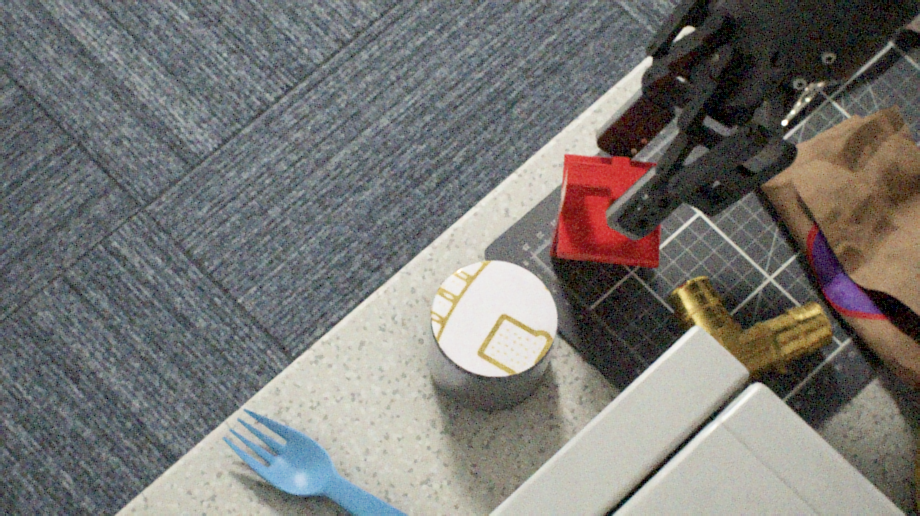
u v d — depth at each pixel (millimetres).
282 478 1078
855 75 1192
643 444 828
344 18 2242
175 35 2224
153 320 2098
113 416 2057
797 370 1121
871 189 1148
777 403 836
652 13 2263
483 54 2233
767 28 985
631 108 1084
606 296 1132
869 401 1119
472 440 1099
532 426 1104
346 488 1073
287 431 1086
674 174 1029
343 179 2168
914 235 1143
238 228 2141
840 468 826
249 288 2116
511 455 1097
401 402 1105
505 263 1085
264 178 2164
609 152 1103
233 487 1083
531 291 1080
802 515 818
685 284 1109
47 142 2168
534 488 819
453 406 1106
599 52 2241
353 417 1101
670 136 1171
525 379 1076
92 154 2165
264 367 2084
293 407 1101
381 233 2147
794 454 828
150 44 2218
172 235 2134
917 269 1116
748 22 1027
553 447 1100
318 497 1083
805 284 1141
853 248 1140
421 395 1107
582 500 818
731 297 1135
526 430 1103
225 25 2231
